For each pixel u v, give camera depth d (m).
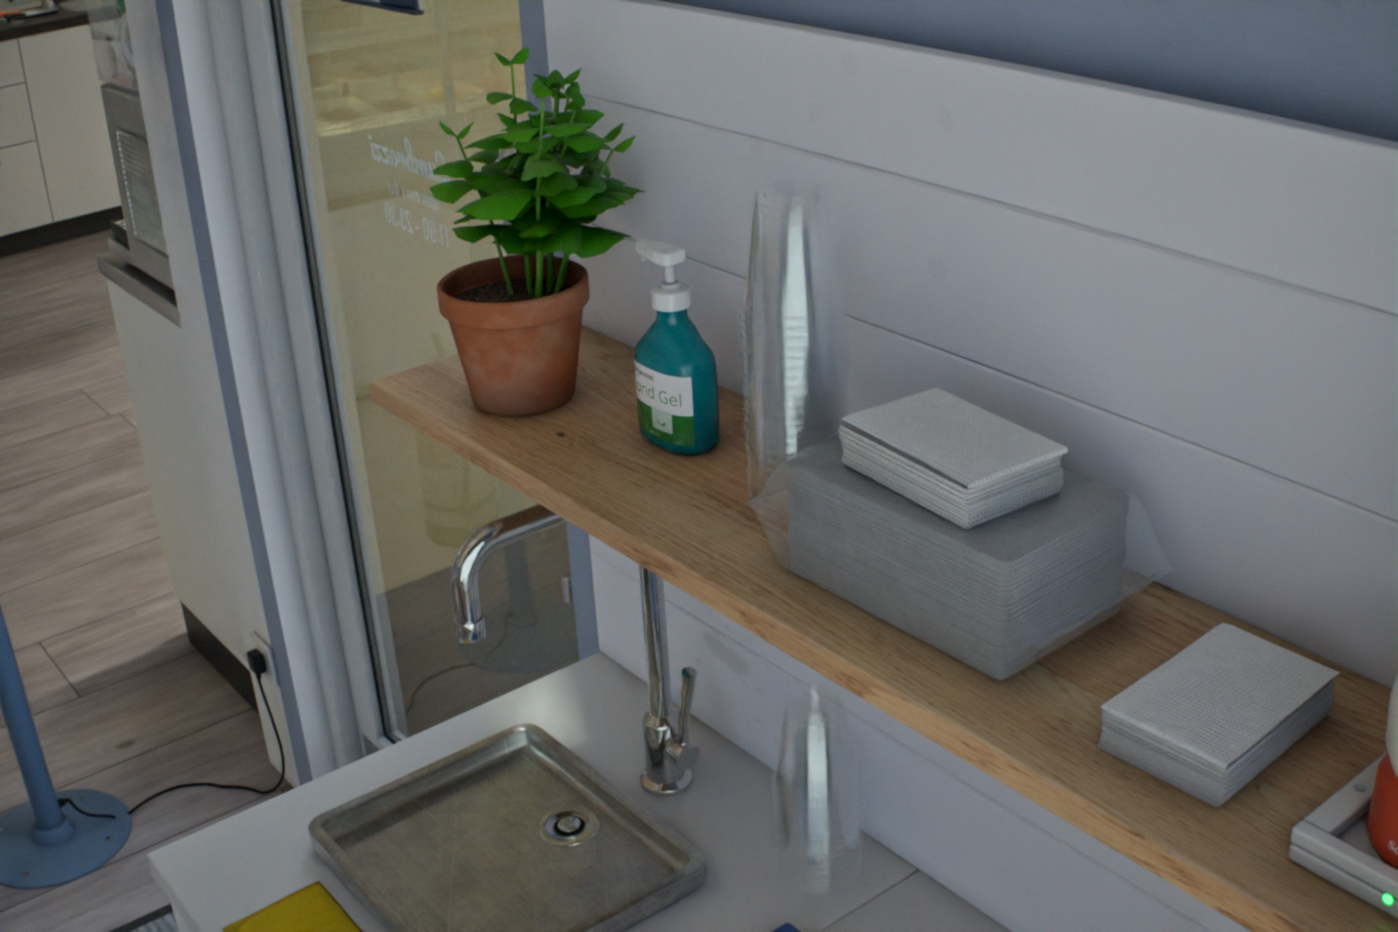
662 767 1.529
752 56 1.251
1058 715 0.952
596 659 1.762
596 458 1.303
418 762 1.603
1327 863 0.800
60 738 3.242
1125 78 1.021
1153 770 0.892
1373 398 0.906
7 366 5.223
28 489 4.342
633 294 1.495
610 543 1.208
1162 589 1.077
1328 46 0.896
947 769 1.343
